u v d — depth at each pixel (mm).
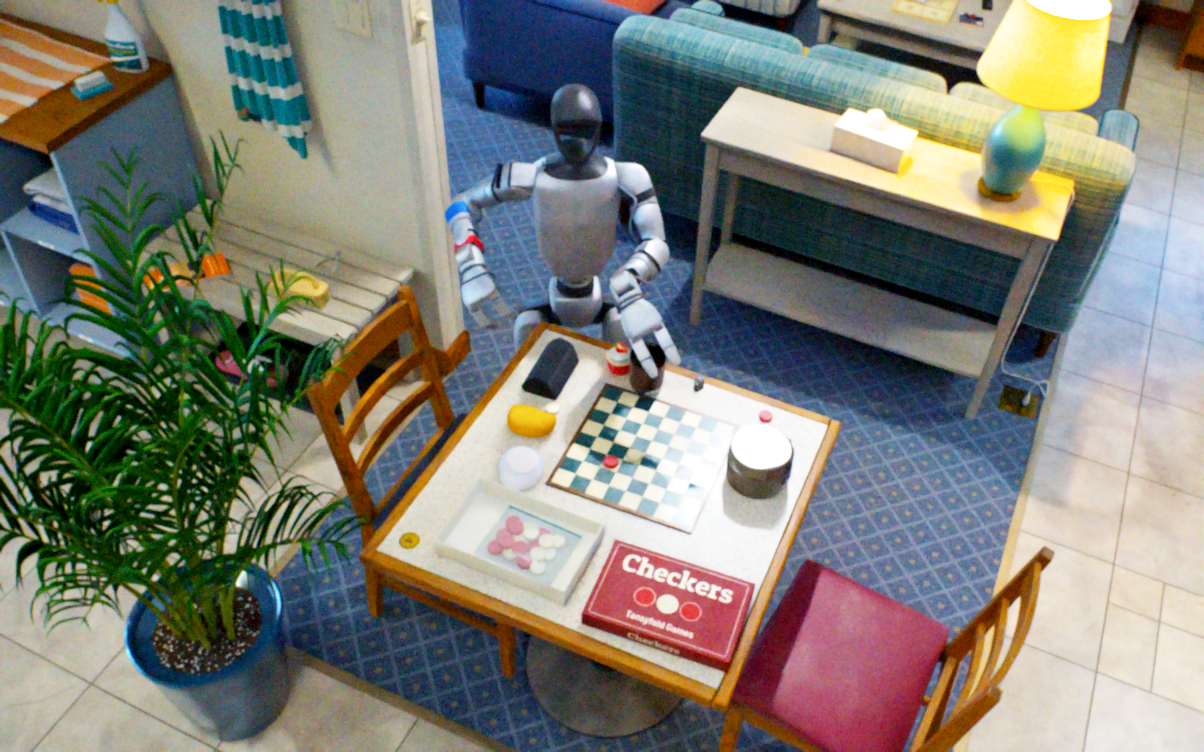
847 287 3716
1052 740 2772
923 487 3345
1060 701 2854
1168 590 3136
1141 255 4288
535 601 2075
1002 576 3123
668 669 1996
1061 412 3625
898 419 3546
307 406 3351
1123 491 3395
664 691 2761
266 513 2140
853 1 4686
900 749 2217
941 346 3534
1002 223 3028
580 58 4259
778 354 3727
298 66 2903
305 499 3138
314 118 3010
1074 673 2917
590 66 4265
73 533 1807
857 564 3117
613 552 2124
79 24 3151
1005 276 3595
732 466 2265
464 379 3528
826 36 4762
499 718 2702
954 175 3180
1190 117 5102
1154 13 5760
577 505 2247
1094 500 3360
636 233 4154
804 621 2400
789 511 2278
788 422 2462
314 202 3247
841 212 3683
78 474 1994
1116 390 3722
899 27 4573
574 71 4310
